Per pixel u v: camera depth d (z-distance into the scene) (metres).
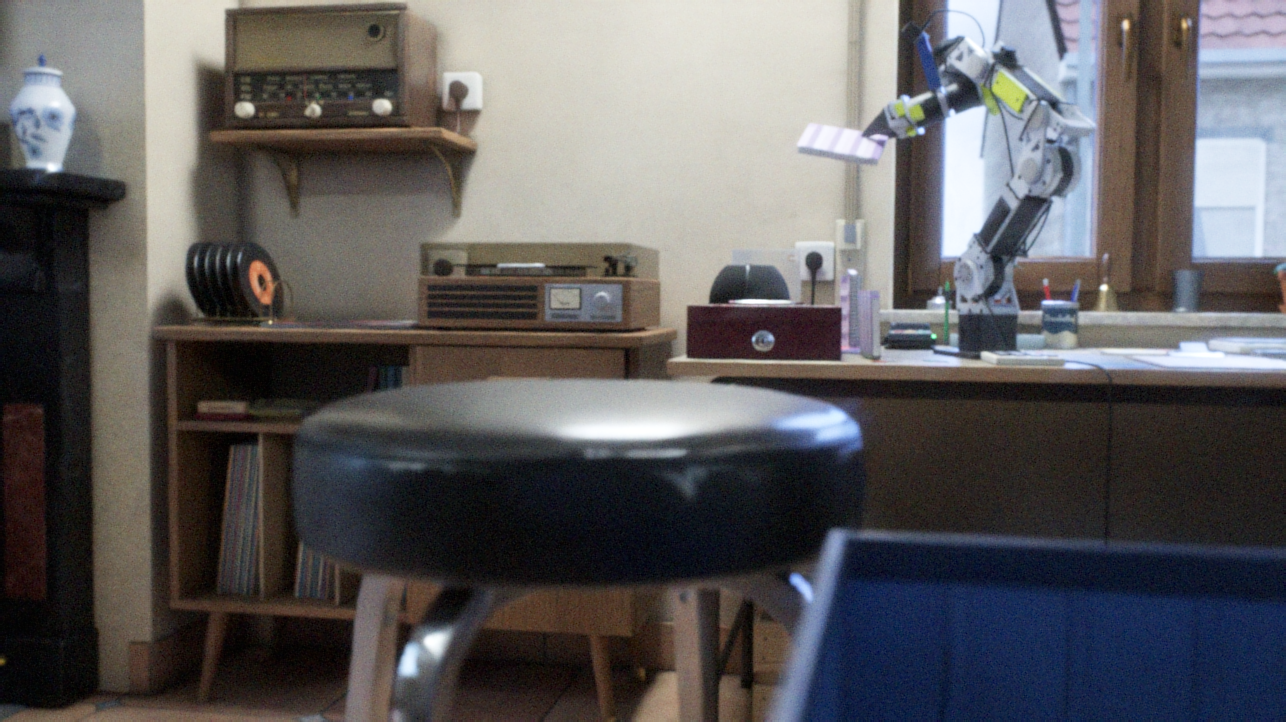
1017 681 0.586
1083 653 0.578
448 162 2.763
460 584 0.677
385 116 2.571
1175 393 1.855
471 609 0.720
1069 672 0.581
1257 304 2.604
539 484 0.660
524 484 0.661
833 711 0.542
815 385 1.949
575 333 2.265
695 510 0.674
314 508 0.737
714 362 1.895
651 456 0.670
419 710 0.687
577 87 2.703
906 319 2.585
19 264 2.380
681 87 2.663
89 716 2.405
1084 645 0.579
